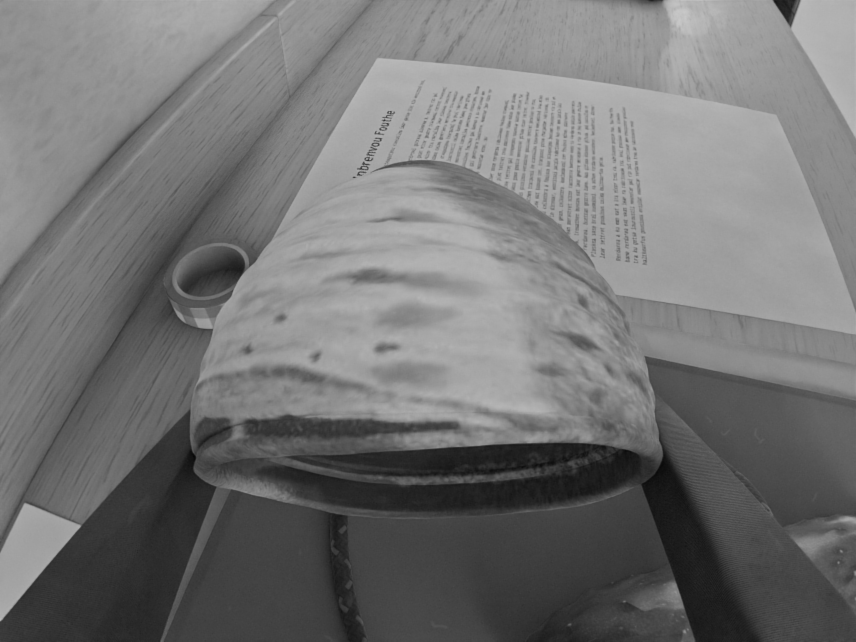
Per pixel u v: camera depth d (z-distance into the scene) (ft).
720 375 0.770
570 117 1.203
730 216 1.008
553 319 0.276
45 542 0.609
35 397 0.654
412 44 1.425
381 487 0.494
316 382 0.248
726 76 1.380
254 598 0.580
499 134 1.153
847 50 5.622
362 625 0.553
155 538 0.302
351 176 1.058
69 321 0.702
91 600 0.250
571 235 0.963
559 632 0.448
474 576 0.602
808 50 5.766
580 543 0.625
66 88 0.664
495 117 1.195
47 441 0.685
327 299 0.267
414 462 0.507
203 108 0.920
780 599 0.244
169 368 0.783
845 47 5.604
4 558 0.590
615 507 0.652
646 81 1.330
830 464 0.680
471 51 1.401
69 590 0.254
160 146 0.829
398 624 0.568
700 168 1.101
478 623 0.570
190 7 0.883
